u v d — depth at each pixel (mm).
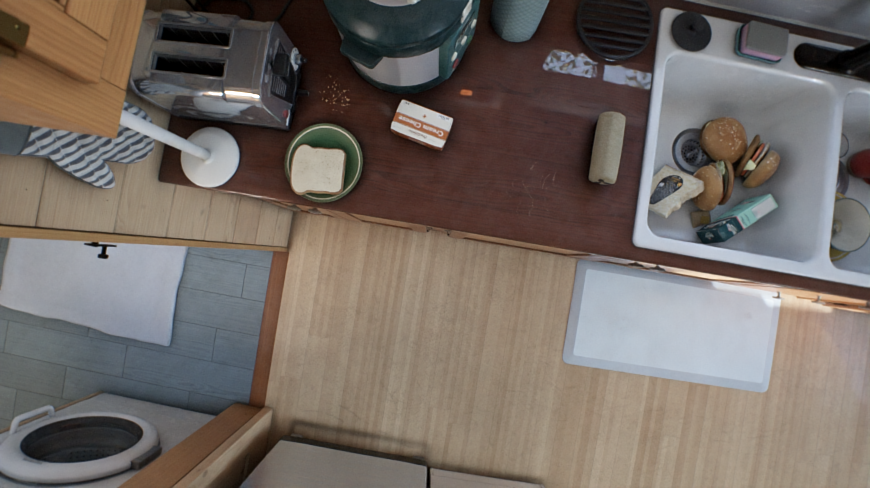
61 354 1790
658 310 1792
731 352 1786
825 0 833
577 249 899
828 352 1796
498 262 1810
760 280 896
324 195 887
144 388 1786
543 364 1795
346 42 720
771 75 916
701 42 893
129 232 844
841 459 1779
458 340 1798
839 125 897
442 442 1783
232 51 727
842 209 1056
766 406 1788
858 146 1096
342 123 906
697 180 991
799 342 1798
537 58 912
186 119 907
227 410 1694
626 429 1784
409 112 875
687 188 996
